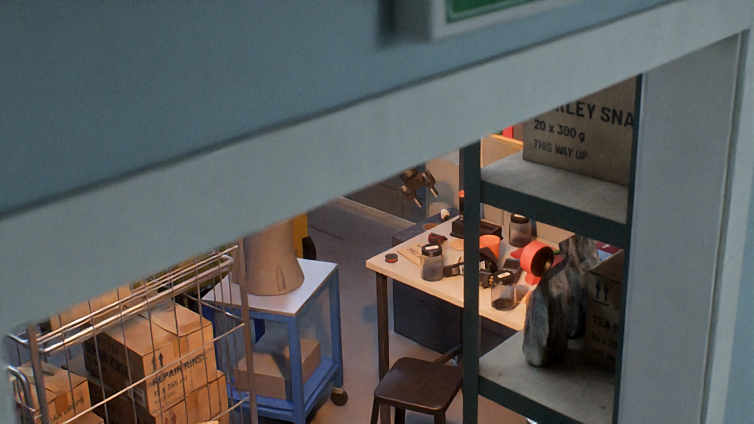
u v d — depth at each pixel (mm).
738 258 1334
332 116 647
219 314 4554
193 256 581
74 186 523
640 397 1449
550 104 860
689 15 1040
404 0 674
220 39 577
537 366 1759
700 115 1255
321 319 4508
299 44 628
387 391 3135
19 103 488
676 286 1352
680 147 1288
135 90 540
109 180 532
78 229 515
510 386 1701
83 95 515
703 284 1322
